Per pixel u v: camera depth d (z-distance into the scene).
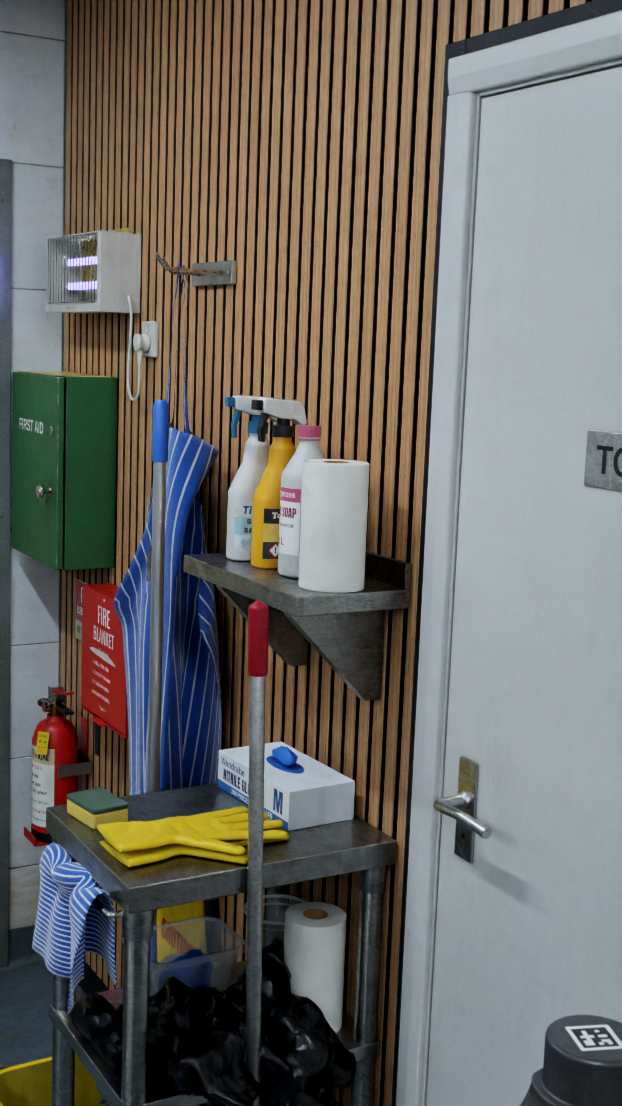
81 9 3.144
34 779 3.274
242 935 2.600
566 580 1.724
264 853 2.015
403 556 2.048
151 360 2.869
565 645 1.731
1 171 3.209
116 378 3.044
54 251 3.140
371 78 2.078
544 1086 1.139
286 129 2.310
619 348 1.621
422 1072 2.062
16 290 3.283
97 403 3.030
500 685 1.854
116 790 3.161
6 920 3.508
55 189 3.293
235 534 2.216
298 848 2.040
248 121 2.438
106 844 1.998
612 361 1.632
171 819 2.059
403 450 2.035
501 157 1.803
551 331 1.729
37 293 3.310
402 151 2.004
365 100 2.087
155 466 2.386
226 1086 1.919
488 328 1.844
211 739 2.638
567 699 1.732
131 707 2.721
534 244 1.751
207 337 2.621
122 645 2.896
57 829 2.129
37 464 3.128
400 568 2.033
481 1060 1.931
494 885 1.886
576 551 1.705
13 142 3.226
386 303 2.059
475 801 1.913
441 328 1.913
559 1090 1.120
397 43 2.003
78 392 3.004
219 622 2.628
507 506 1.824
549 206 1.722
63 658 3.454
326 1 2.176
